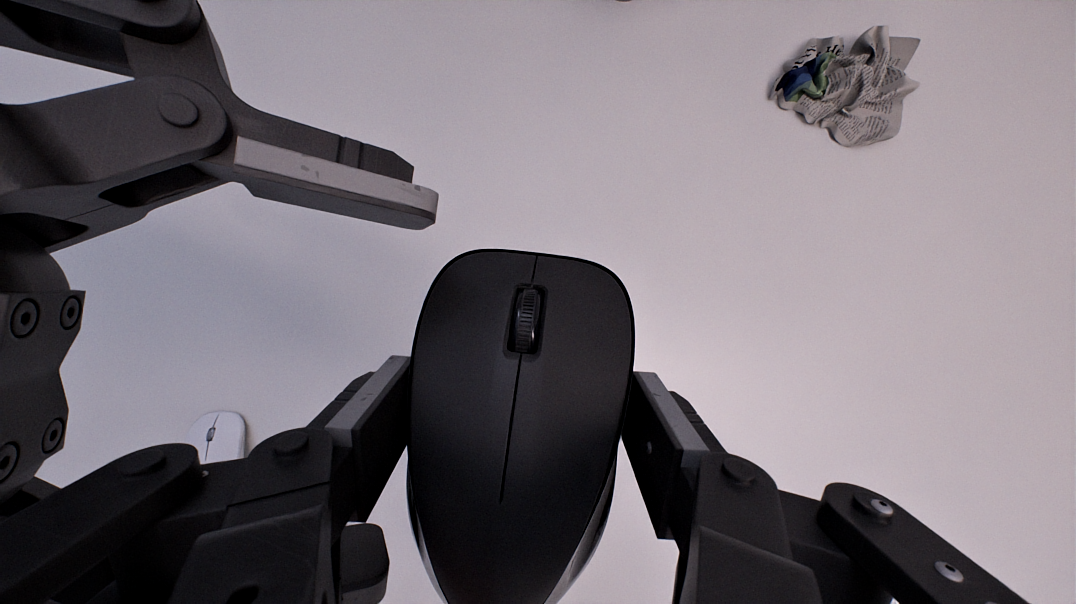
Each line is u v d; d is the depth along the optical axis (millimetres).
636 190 373
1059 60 365
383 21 393
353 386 92
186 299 383
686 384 360
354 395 81
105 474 54
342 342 375
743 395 357
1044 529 341
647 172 374
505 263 113
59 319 66
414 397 92
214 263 384
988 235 358
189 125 62
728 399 358
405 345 372
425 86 387
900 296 357
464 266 114
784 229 365
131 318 384
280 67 394
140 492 51
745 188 369
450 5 392
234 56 397
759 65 376
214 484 60
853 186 365
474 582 82
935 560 50
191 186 77
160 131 61
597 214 373
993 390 349
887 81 365
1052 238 356
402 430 95
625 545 353
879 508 56
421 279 375
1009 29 369
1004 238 357
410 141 384
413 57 390
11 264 58
